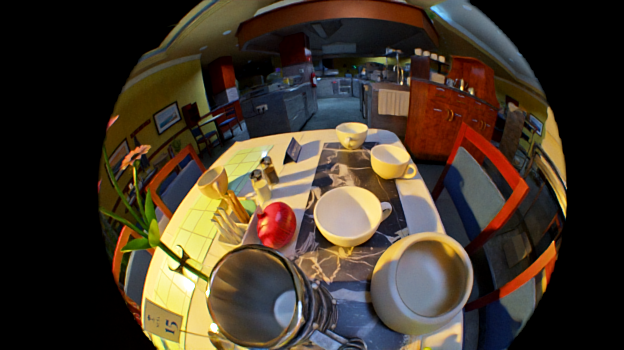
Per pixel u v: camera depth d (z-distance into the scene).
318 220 0.247
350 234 0.274
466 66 0.878
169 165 0.472
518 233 0.535
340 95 5.676
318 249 0.266
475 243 0.342
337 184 0.391
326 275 0.228
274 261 0.119
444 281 0.168
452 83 1.102
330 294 0.199
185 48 0.816
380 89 1.602
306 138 0.635
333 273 0.230
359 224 0.286
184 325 0.104
